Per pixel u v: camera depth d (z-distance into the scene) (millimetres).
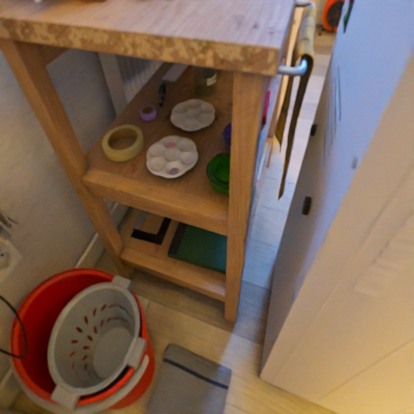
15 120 603
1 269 597
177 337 820
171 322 848
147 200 558
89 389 503
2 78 559
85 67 775
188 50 303
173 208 543
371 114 205
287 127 1448
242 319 845
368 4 282
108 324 687
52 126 504
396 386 453
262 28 300
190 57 308
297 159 1288
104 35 328
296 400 712
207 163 610
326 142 378
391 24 198
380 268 276
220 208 528
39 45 459
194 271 784
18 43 411
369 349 400
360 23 303
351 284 311
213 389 723
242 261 580
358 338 390
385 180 209
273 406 706
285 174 504
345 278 308
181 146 634
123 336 684
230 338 812
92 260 960
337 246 277
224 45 285
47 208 737
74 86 749
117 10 361
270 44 273
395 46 181
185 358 767
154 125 709
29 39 374
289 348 510
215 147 643
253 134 357
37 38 368
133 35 315
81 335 631
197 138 667
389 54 190
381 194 218
